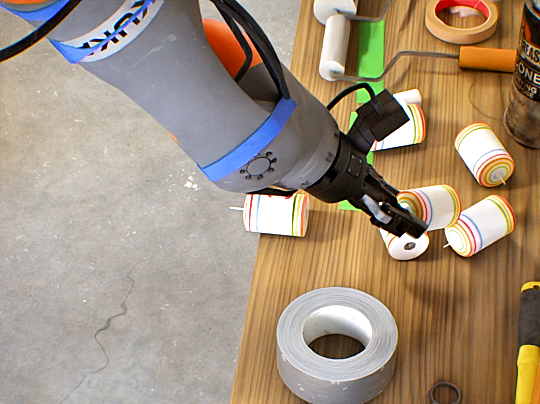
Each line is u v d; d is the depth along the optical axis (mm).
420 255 1633
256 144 1286
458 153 1751
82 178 2951
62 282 2752
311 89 1834
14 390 2571
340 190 1455
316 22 1930
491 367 1521
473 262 1626
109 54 1212
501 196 1700
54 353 2630
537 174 1726
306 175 1407
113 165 2978
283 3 3363
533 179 1720
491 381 1508
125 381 2586
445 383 1501
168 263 2787
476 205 1625
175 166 2977
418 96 1790
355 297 1524
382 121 1442
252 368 1519
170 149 3013
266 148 1301
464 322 1564
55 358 2622
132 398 2559
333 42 1847
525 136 1753
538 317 1533
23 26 3300
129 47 1209
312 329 1529
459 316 1570
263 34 1210
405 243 1603
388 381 1499
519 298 1588
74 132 3049
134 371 2602
